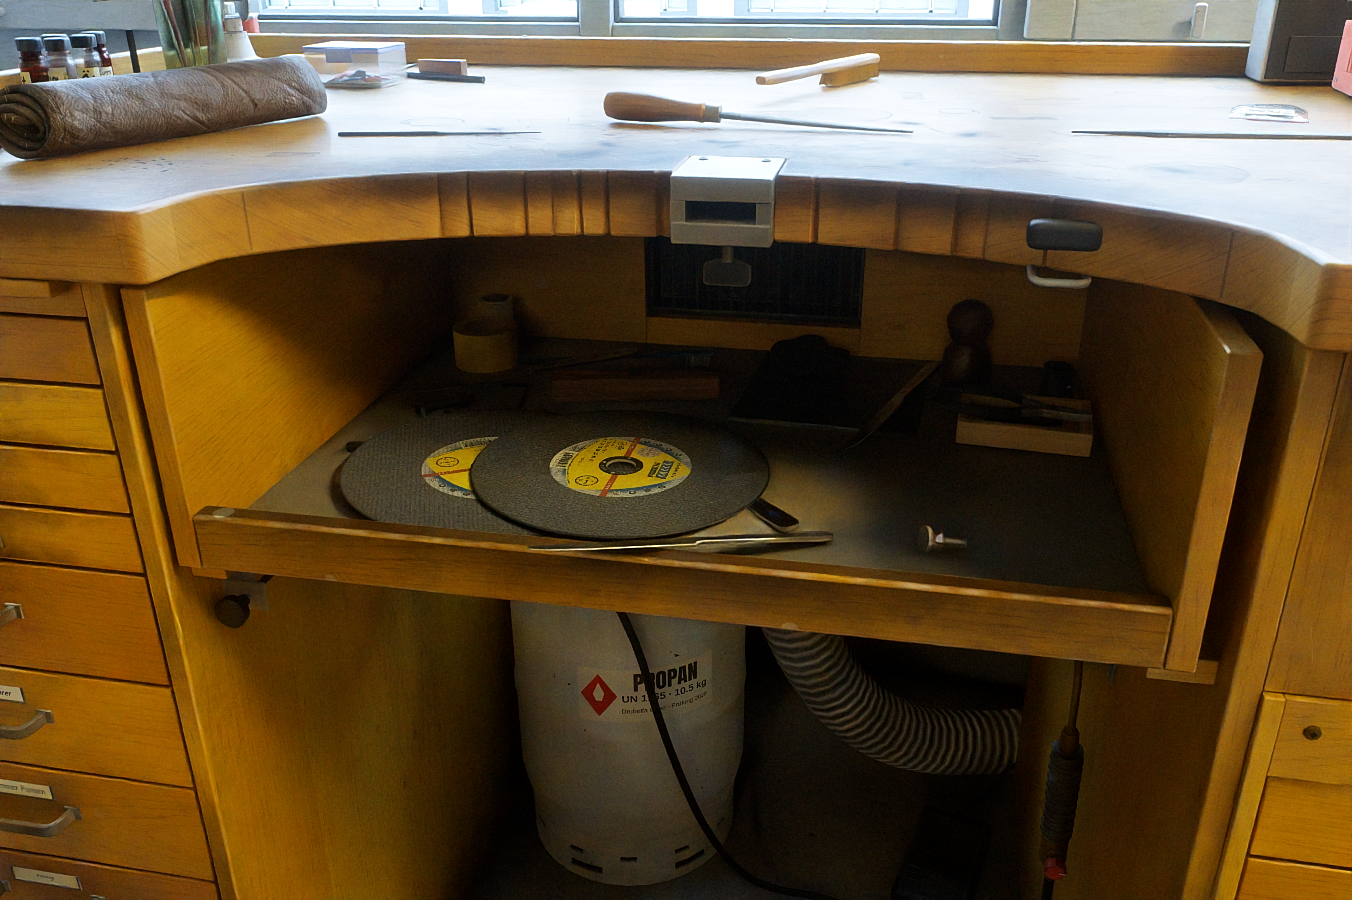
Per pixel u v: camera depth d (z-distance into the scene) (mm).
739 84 1179
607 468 875
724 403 1016
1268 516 618
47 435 762
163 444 751
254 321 829
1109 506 830
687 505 821
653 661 1320
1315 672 648
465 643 1370
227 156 816
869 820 1578
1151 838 815
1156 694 833
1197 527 632
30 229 674
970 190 702
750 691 1847
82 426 753
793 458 909
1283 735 664
